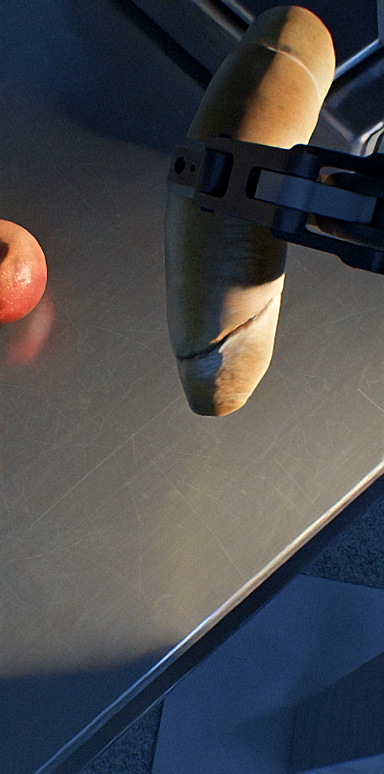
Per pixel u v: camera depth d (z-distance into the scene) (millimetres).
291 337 691
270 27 413
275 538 631
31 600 606
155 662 595
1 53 780
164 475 644
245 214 307
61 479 639
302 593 1494
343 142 682
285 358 684
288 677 1442
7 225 649
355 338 694
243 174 310
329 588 1500
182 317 383
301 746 1321
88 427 655
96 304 693
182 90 775
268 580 1309
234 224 377
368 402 674
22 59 779
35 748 571
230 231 377
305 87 402
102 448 649
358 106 680
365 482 652
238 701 1424
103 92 770
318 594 1495
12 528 624
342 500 645
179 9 740
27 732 575
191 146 376
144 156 747
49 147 746
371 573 1526
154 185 737
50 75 774
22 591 608
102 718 582
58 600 607
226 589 616
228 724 1410
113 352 678
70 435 652
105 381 669
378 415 671
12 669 589
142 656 596
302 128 400
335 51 671
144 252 713
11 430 651
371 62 697
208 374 386
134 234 718
